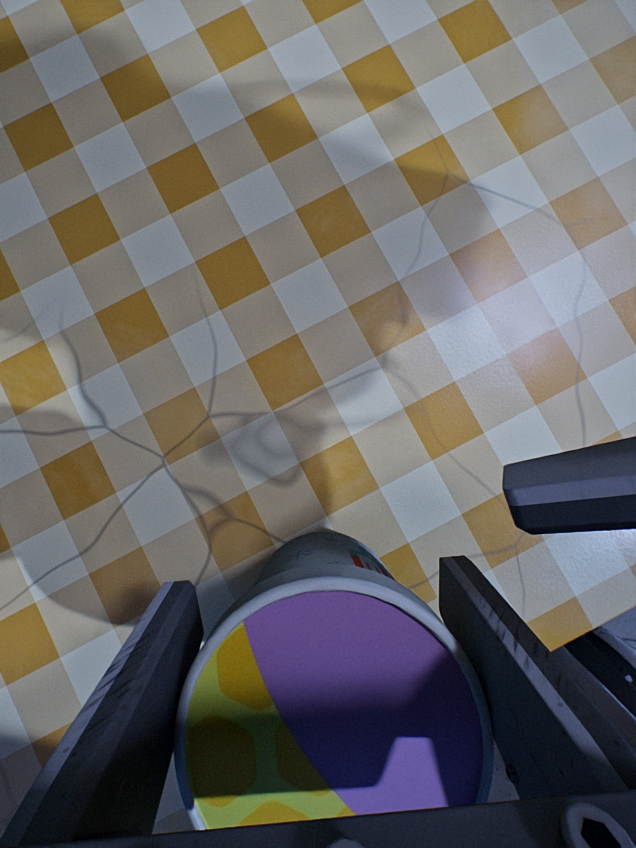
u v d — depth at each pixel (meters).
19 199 0.155
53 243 0.153
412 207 0.151
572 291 0.147
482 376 0.146
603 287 0.147
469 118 0.153
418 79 0.155
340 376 0.147
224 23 0.158
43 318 0.151
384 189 0.152
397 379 0.146
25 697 0.140
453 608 0.093
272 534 0.143
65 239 0.153
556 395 0.144
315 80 0.156
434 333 0.147
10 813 0.138
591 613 0.138
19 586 0.143
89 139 0.156
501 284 0.148
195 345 0.149
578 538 0.140
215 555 0.143
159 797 0.070
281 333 0.148
